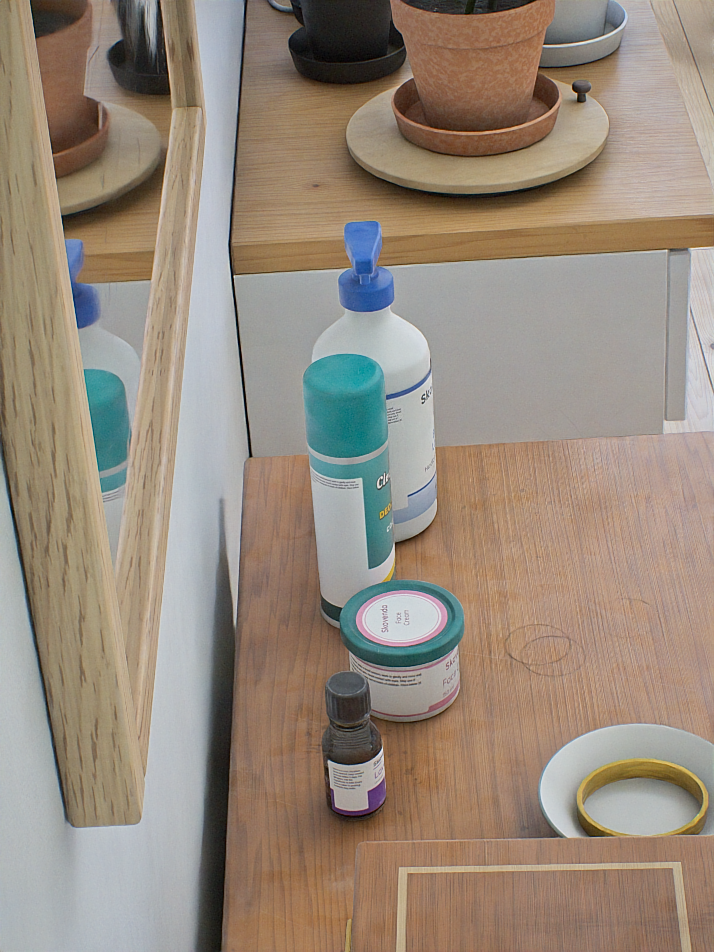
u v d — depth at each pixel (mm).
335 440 1258
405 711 1254
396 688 1245
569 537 1398
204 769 1266
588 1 1907
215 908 1282
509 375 1759
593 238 1693
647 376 1762
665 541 1389
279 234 1698
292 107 1888
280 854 1177
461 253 1698
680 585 1350
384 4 1903
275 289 1713
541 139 1755
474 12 1721
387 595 1274
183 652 1187
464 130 1745
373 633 1246
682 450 1472
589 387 1767
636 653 1299
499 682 1284
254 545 1411
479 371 1757
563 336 1740
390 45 1973
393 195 1741
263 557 1399
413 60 1731
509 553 1388
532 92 1757
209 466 1416
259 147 1827
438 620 1252
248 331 1733
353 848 1177
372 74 1915
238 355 1740
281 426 1782
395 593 1275
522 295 1719
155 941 990
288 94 1910
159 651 1074
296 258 1698
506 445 1489
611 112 1843
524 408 1776
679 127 1813
